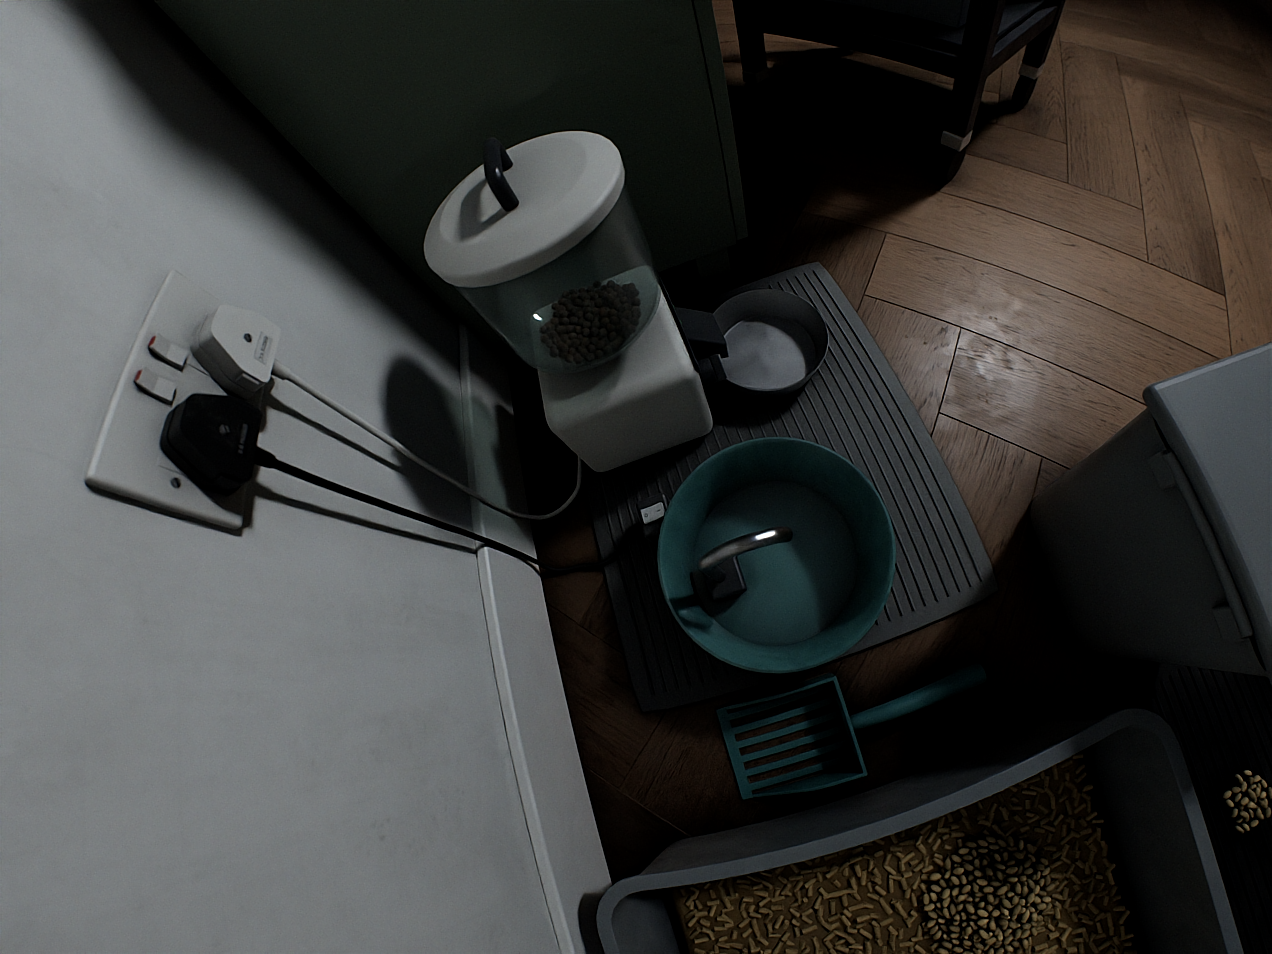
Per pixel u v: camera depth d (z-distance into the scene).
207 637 0.168
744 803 0.394
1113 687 0.309
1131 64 0.540
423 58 0.274
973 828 0.293
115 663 0.122
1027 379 0.444
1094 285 0.445
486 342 0.610
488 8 0.254
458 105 0.320
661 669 0.465
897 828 0.252
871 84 0.709
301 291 0.306
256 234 0.266
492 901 0.258
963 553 0.408
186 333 0.191
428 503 0.403
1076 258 0.466
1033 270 0.483
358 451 0.331
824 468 0.424
